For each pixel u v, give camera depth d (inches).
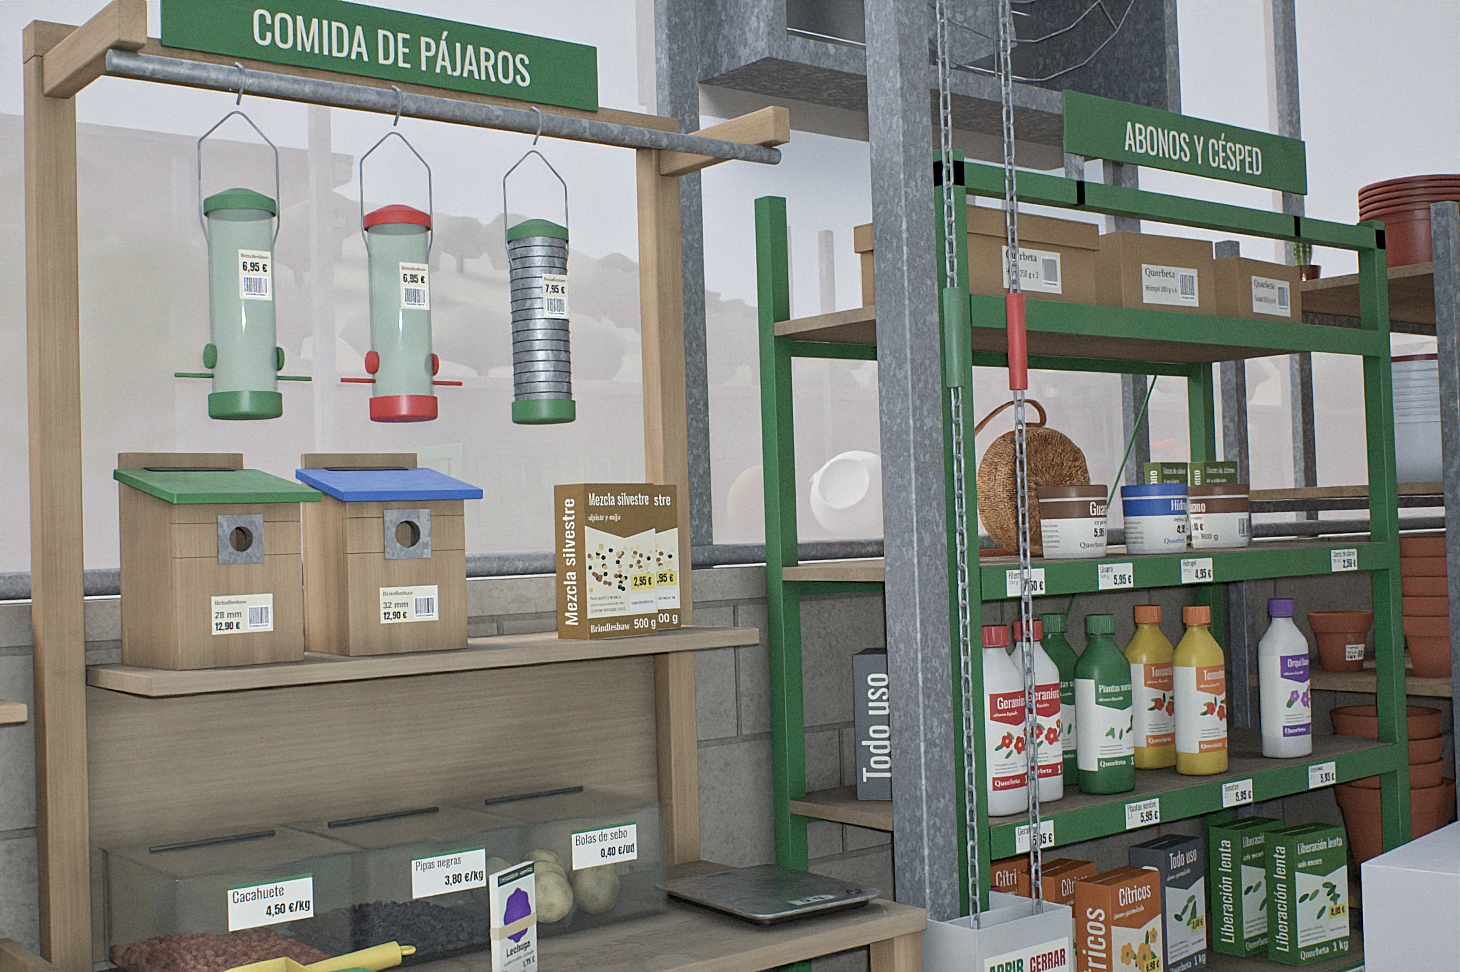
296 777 78.94
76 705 71.46
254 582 70.85
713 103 102.88
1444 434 112.69
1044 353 112.65
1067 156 93.28
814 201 107.73
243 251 66.48
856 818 92.12
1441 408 112.85
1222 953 110.16
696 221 100.14
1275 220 104.84
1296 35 143.51
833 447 107.78
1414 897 72.95
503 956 66.95
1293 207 106.17
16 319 76.55
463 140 91.83
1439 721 121.04
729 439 102.47
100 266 79.05
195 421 81.62
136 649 71.56
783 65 98.89
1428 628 117.25
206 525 69.51
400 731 82.43
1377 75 151.56
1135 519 99.13
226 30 76.69
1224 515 108.53
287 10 78.62
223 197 66.52
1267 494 123.57
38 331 71.21
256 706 77.87
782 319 97.83
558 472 94.67
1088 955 95.22
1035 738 81.75
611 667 90.41
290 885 67.40
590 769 89.27
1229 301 108.47
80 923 71.12
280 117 85.08
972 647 85.98
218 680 67.37
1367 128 150.01
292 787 78.79
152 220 80.71
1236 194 136.80
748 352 103.72
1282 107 140.77
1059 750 93.26
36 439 71.40
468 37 84.70
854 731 102.50
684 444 92.50
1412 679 117.15
